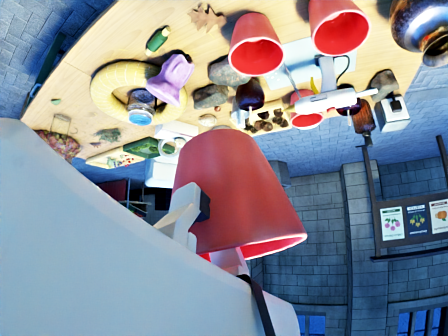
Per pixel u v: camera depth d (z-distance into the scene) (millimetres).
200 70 511
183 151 164
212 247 101
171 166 1712
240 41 313
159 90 411
